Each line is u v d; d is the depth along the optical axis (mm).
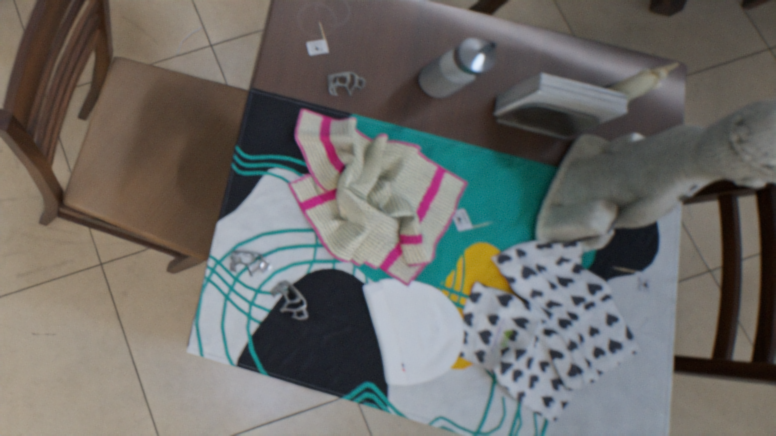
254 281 931
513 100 948
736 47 1826
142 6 1878
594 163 908
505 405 884
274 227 950
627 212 839
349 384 893
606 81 1005
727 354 1041
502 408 883
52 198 1232
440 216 948
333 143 963
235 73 1822
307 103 999
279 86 1008
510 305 890
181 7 1876
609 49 1019
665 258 933
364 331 911
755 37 1834
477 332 905
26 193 1739
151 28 1860
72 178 1274
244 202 960
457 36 1027
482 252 938
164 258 1690
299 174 971
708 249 1682
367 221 888
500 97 986
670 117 989
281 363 901
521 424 878
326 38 1029
